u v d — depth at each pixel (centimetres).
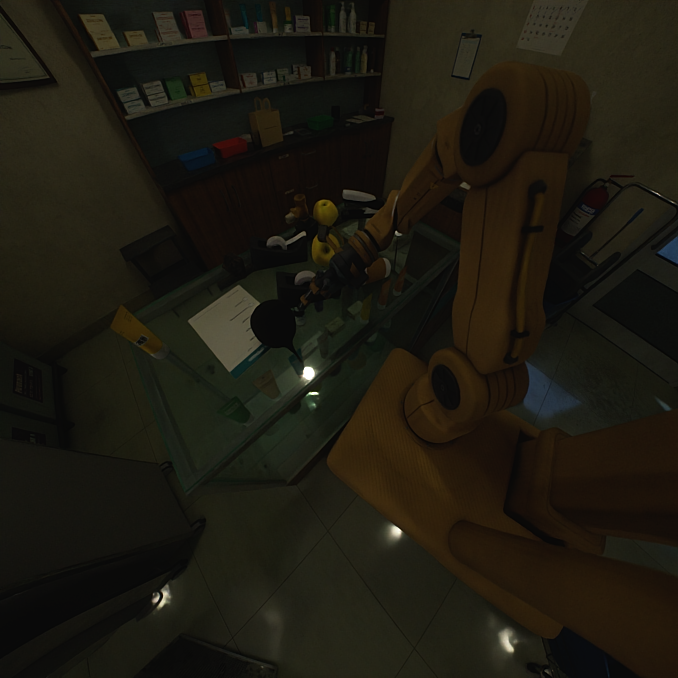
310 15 129.7
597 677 53.0
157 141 125.9
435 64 152.2
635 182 100.0
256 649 79.6
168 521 86.1
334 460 34.9
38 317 130.4
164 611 84.3
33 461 54.1
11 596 35.3
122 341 160.7
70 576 46.1
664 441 16.3
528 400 138.4
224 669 68.9
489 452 34.5
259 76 140.8
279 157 151.4
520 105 11.5
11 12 70.9
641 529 16.9
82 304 146.9
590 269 128.1
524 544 17.6
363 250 34.2
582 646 58.2
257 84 132.0
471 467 33.4
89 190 117.0
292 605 88.1
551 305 130.5
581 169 127.0
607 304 154.5
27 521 43.7
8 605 36.2
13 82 77.3
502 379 21.2
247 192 151.1
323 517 106.2
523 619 24.4
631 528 17.7
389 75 180.1
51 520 48.5
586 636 10.9
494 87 12.6
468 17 122.8
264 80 133.4
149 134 121.1
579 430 127.3
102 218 129.3
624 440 19.9
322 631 83.5
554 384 144.3
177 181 117.6
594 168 121.8
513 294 16.8
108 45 81.9
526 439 37.3
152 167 132.0
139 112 100.8
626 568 10.3
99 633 51.3
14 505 43.4
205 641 80.0
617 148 109.2
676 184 98.6
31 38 75.4
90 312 153.6
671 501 14.0
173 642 73.9
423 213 30.0
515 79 11.3
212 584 90.8
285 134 159.8
